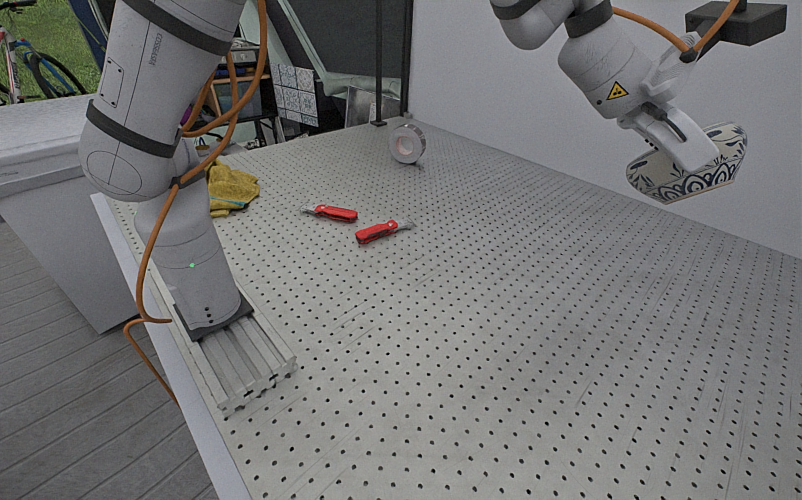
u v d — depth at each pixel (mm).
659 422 513
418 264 782
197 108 398
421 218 943
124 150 354
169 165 390
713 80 865
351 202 993
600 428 501
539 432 491
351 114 3158
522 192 1102
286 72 2362
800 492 447
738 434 504
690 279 791
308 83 2311
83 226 1266
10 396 1294
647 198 1078
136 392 1331
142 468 1126
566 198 1085
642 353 613
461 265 787
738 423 518
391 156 1286
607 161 1120
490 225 932
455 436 481
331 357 573
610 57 388
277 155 1238
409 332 624
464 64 1361
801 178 822
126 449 1170
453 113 1496
